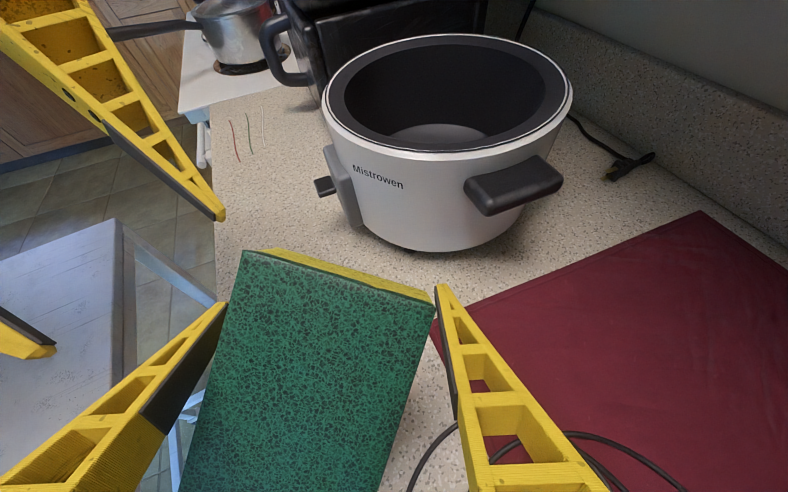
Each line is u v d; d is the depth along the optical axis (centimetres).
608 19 41.6
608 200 37.5
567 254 33.3
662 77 36.5
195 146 218.4
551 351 27.3
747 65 30.9
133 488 7.4
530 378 26.1
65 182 205.0
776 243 32.1
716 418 23.4
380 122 37.6
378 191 26.4
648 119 39.5
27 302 38.2
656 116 38.5
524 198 21.7
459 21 40.8
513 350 27.7
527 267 32.8
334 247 36.6
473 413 6.6
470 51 33.0
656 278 30.7
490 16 59.7
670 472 21.7
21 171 217.4
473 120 38.6
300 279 9.7
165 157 11.4
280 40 72.0
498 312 29.9
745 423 23.1
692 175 37.1
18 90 182.1
